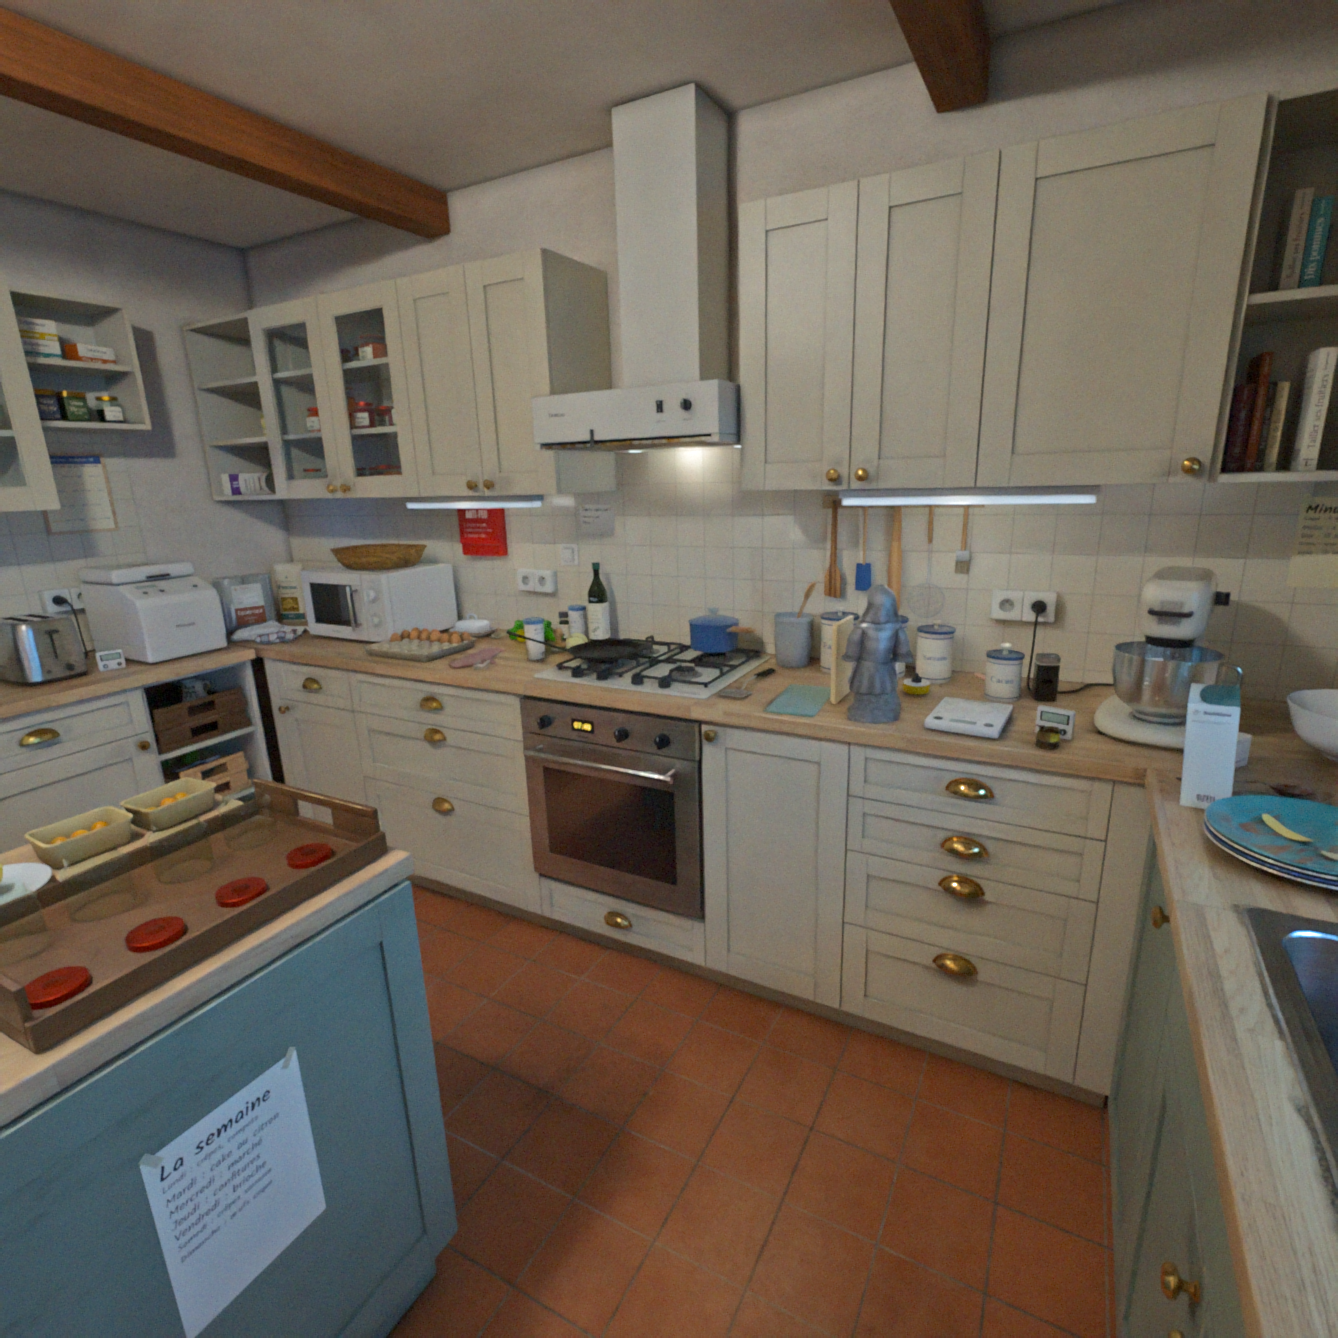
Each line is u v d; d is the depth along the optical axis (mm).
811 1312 1360
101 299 2776
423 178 2511
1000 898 1692
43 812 2281
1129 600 1941
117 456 2871
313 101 1983
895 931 1840
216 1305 1006
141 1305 918
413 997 1262
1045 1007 1711
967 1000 1801
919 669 2090
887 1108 1787
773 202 1799
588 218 2410
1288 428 1695
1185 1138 901
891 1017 1905
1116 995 1620
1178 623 1510
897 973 1874
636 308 2170
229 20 1627
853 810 1815
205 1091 963
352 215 2838
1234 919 978
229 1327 1027
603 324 2436
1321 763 1459
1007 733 1673
